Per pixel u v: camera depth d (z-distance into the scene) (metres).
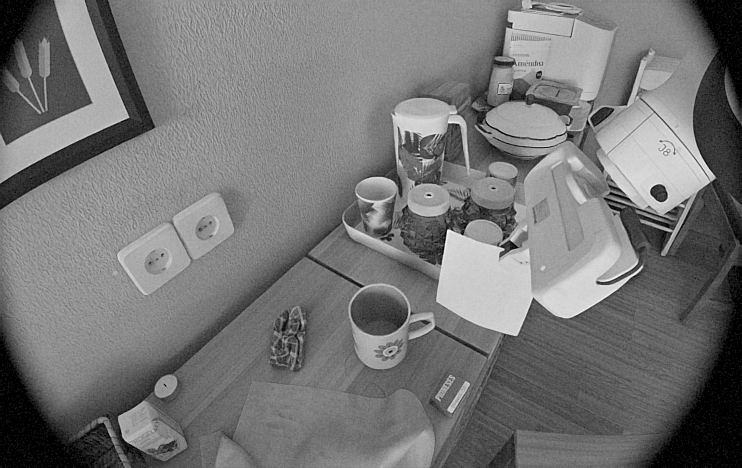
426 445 0.393
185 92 0.415
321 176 0.697
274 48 0.503
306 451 0.402
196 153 0.456
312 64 0.577
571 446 0.469
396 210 0.786
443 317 0.561
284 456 0.407
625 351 1.211
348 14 0.606
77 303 0.377
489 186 0.624
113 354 0.436
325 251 0.700
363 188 0.706
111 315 0.420
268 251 0.640
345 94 0.675
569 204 0.293
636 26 1.515
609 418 1.027
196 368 0.510
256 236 0.601
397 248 0.628
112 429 0.371
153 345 0.489
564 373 1.178
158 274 0.451
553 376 1.175
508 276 0.371
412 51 0.830
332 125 0.673
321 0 0.543
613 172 0.254
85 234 0.365
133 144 0.382
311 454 0.396
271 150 0.565
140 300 0.451
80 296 0.378
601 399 1.083
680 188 0.221
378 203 0.644
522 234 0.355
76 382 0.396
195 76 0.418
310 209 0.703
